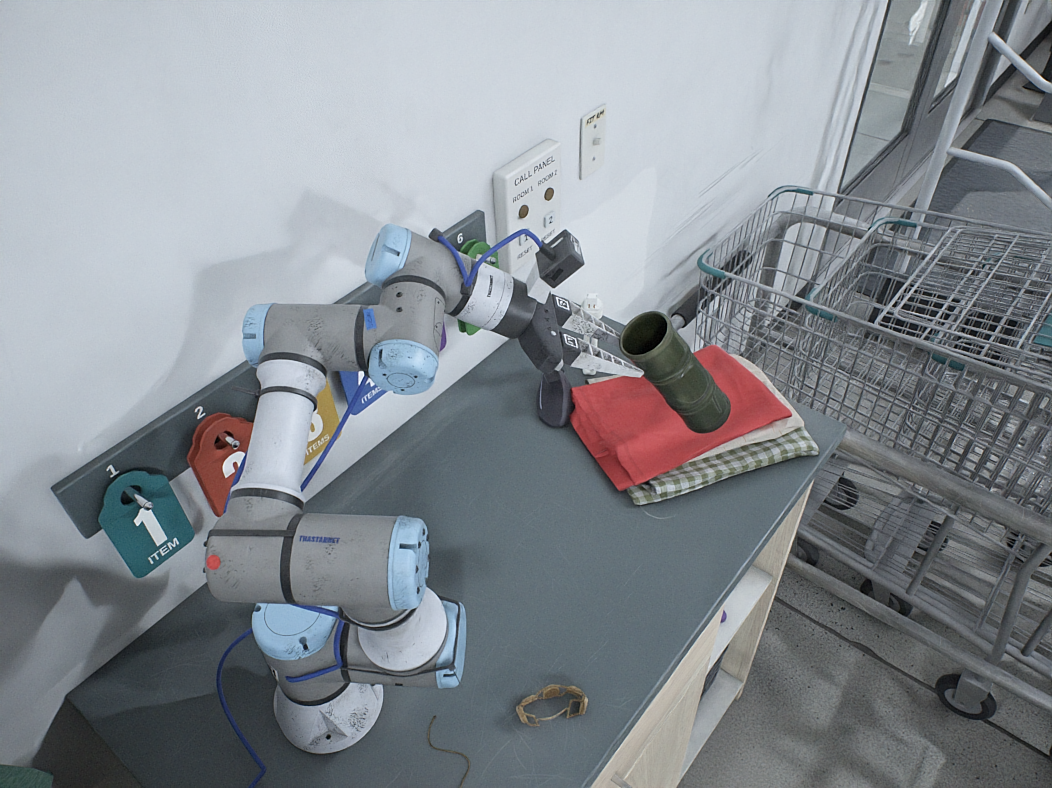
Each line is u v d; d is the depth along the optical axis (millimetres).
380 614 677
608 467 1229
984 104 4057
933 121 3548
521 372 1410
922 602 1807
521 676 1006
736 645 1789
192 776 936
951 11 3007
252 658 1040
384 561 633
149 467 947
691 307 1906
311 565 637
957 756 1805
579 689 974
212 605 1100
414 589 639
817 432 1278
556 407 1314
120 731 979
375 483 1243
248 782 929
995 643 1679
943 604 1855
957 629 1754
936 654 1980
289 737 945
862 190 3120
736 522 1160
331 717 919
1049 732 1834
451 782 919
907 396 2197
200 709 994
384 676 843
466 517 1188
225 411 1001
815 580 1794
